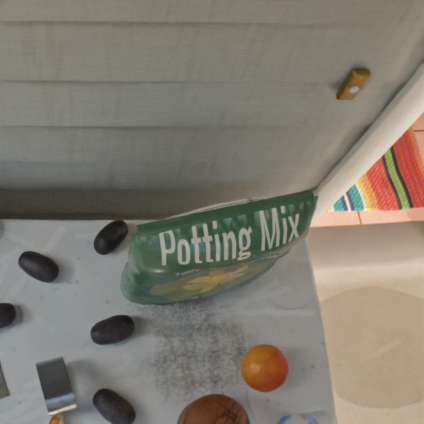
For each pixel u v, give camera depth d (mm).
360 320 1766
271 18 779
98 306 1031
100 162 1178
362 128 1058
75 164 1185
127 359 972
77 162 1179
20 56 865
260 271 964
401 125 999
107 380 951
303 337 985
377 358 1685
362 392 1623
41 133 1073
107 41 837
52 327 1008
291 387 932
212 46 843
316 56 858
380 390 1621
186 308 1026
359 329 1748
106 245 1057
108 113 1001
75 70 891
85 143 1100
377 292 1820
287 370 885
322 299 1817
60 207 1375
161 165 1187
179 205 1364
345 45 836
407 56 855
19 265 1050
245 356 916
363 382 1642
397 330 1736
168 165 1187
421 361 1665
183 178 1233
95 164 1185
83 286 1054
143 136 1078
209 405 804
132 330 972
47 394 858
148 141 1093
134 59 868
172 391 937
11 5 766
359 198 2024
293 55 857
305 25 804
